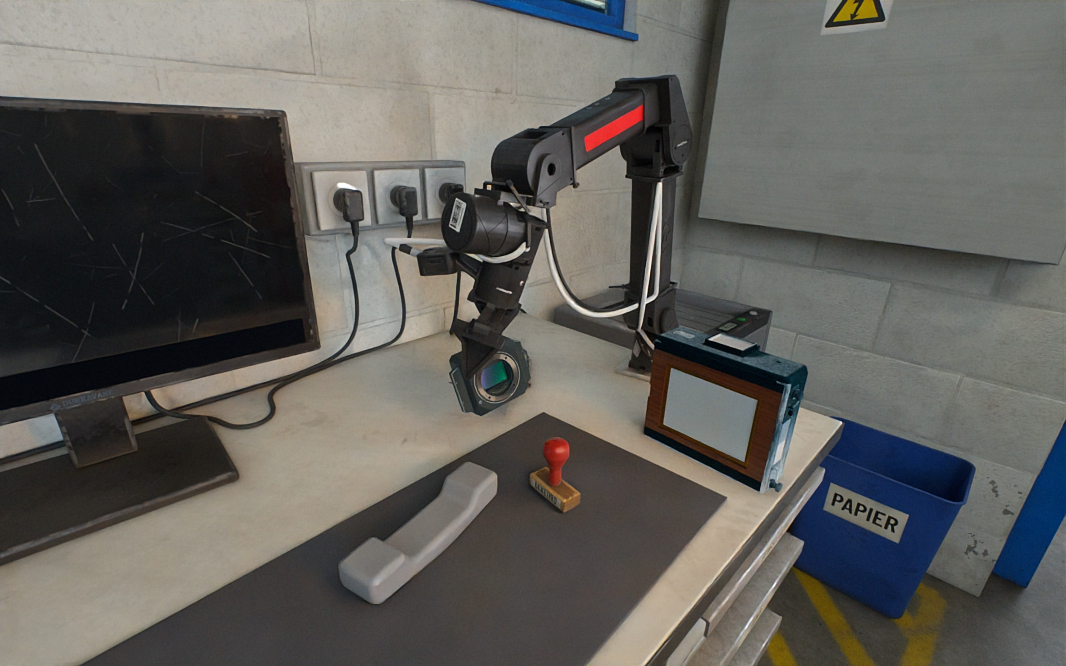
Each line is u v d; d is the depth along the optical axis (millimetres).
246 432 687
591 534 520
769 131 1275
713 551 509
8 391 498
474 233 514
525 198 556
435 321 1045
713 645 625
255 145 574
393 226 857
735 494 592
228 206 575
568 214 1247
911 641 1256
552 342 1015
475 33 925
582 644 407
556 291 1296
